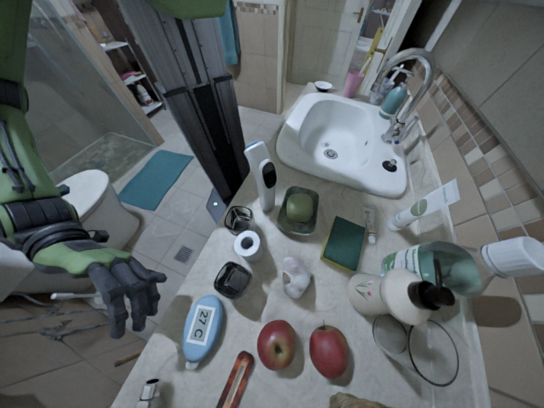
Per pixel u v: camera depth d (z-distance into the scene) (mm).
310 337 226
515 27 256
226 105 623
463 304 220
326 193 407
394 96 526
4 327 464
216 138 697
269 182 271
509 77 253
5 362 373
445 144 376
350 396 195
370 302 221
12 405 300
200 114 573
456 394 180
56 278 716
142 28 338
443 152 376
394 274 191
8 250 577
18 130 222
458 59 399
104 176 870
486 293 205
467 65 362
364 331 252
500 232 212
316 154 655
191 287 273
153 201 1289
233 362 221
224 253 311
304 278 250
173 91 468
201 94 531
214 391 201
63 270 166
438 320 244
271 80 1787
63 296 615
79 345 569
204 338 219
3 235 170
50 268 163
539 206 177
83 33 868
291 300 273
